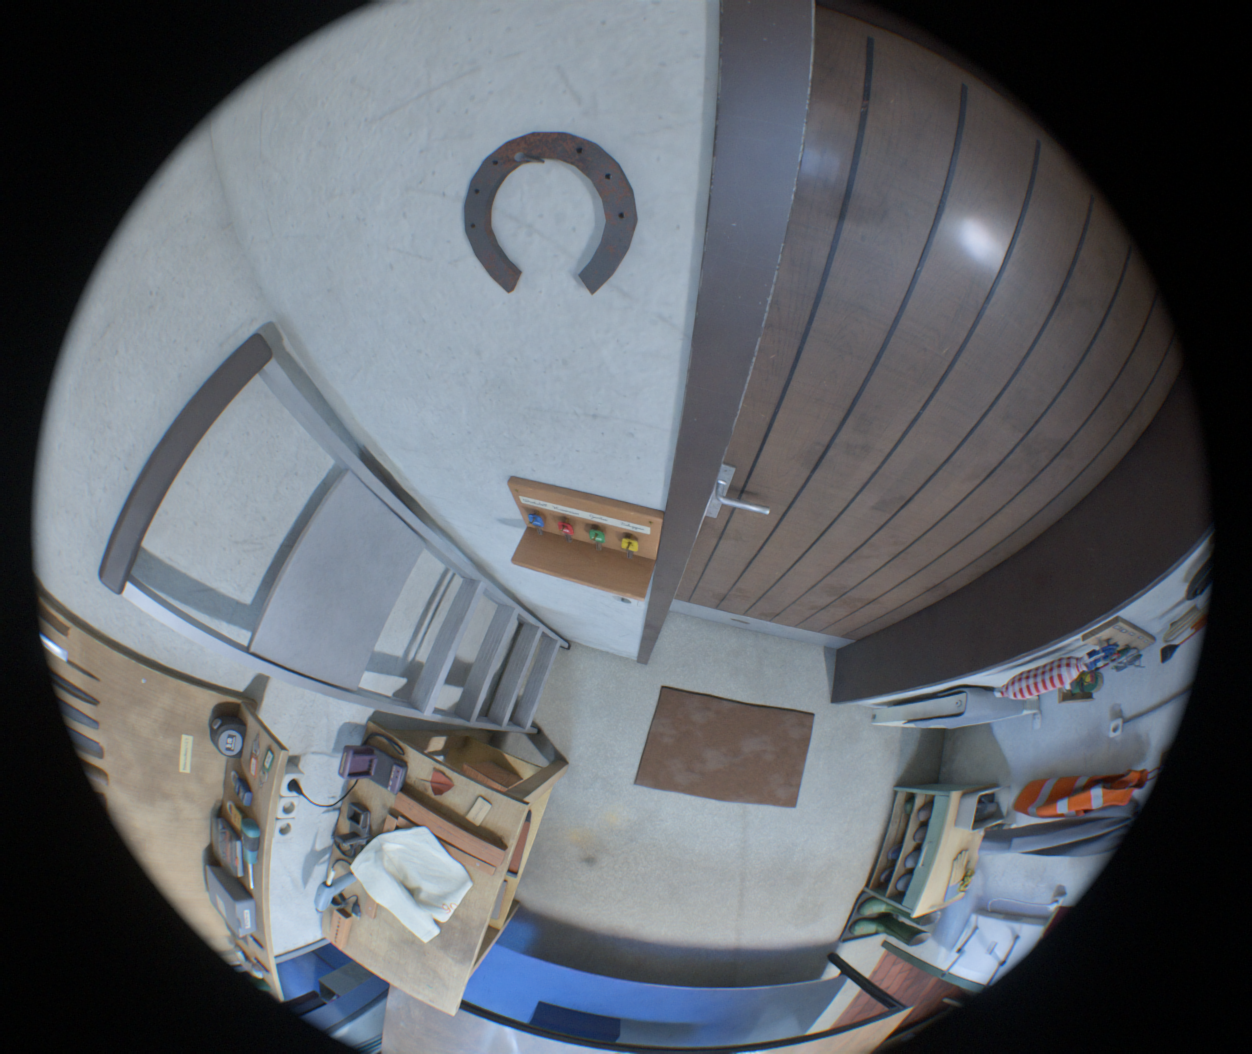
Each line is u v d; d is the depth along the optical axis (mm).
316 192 139
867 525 747
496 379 336
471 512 656
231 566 323
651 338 254
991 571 671
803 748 1314
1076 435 271
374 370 362
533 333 276
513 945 787
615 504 464
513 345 293
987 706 688
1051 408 283
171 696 171
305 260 211
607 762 1335
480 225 180
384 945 303
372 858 460
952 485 540
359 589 525
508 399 359
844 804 1142
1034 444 356
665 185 147
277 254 196
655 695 1492
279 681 421
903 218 228
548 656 1364
